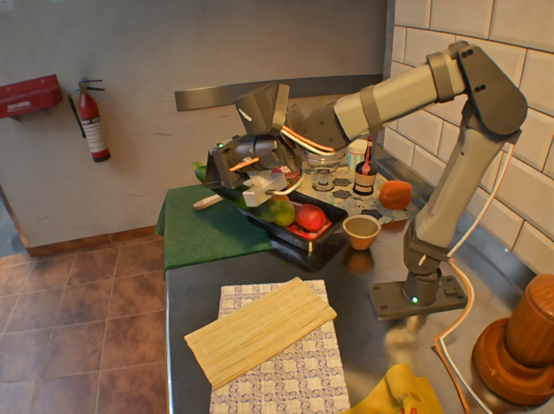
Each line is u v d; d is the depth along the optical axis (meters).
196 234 0.790
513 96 0.346
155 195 2.153
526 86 0.516
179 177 2.136
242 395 0.456
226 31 1.748
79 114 1.746
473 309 0.568
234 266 0.699
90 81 1.605
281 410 0.435
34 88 1.584
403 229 0.788
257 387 0.467
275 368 0.494
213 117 1.994
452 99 0.391
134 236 2.256
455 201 0.458
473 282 0.626
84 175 1.940
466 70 0.350
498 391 0.417
